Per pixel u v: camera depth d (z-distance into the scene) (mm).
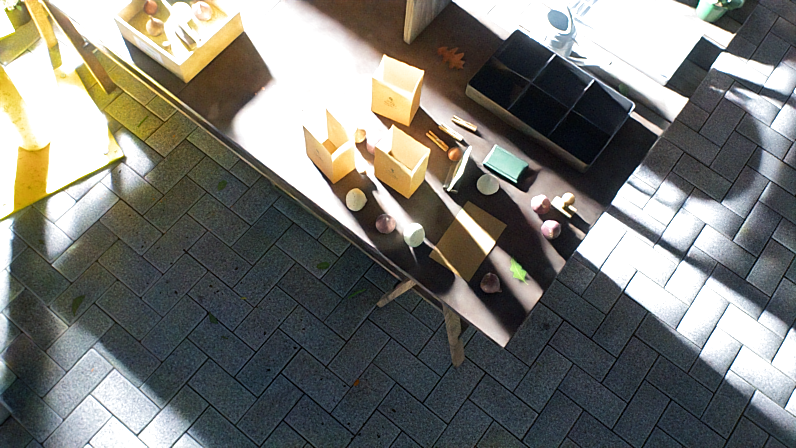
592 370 2488
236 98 1964
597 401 2448
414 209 1861
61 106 2771
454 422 2395
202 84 1976
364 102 1981
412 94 1813
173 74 1983
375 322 2516
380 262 2314
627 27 2425
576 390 2459
